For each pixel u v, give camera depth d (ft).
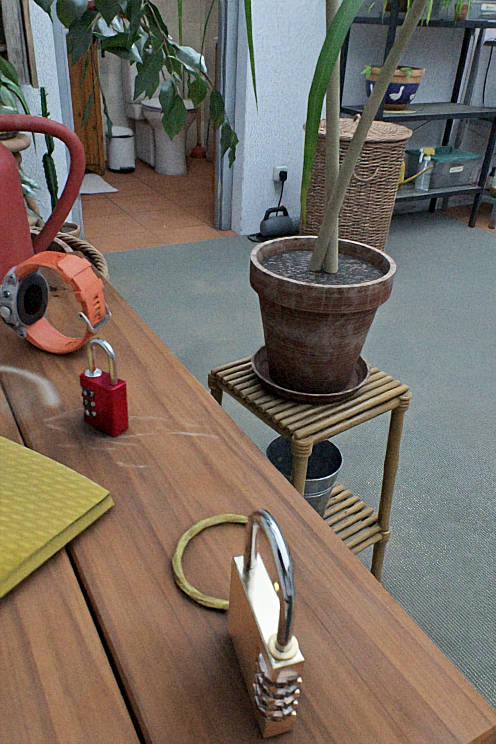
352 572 1.019
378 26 9.831
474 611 3.985
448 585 4.156
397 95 9.366
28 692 0.823
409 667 0.877
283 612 0.678
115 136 13.372
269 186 10.234
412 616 3.930
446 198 12.052
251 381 3.356
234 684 0.843
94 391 1.274
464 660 3.681
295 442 2.976
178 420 1.370
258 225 10.483
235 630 0.862
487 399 6.206
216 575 1.002
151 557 1.029
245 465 1.245
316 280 3.009
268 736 0.780
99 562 1.016
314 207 9.117
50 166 8.079
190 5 14.103
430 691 0.847
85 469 1.214
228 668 0.863
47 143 7.891
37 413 1.372
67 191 1.911
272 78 9.378
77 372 1.530
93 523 1.090
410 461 5.290
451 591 4.114
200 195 12.471
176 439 1.310
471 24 9.176
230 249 9.732
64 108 8.471
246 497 1.164
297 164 10.291
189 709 0.811
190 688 0.836
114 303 1.888
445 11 9.710
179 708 0.812
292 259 3.248
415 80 9.319
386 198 8.594
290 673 0.717
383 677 0.862
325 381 3.163
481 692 3.514
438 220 11.584
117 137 13.373
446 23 8.958
